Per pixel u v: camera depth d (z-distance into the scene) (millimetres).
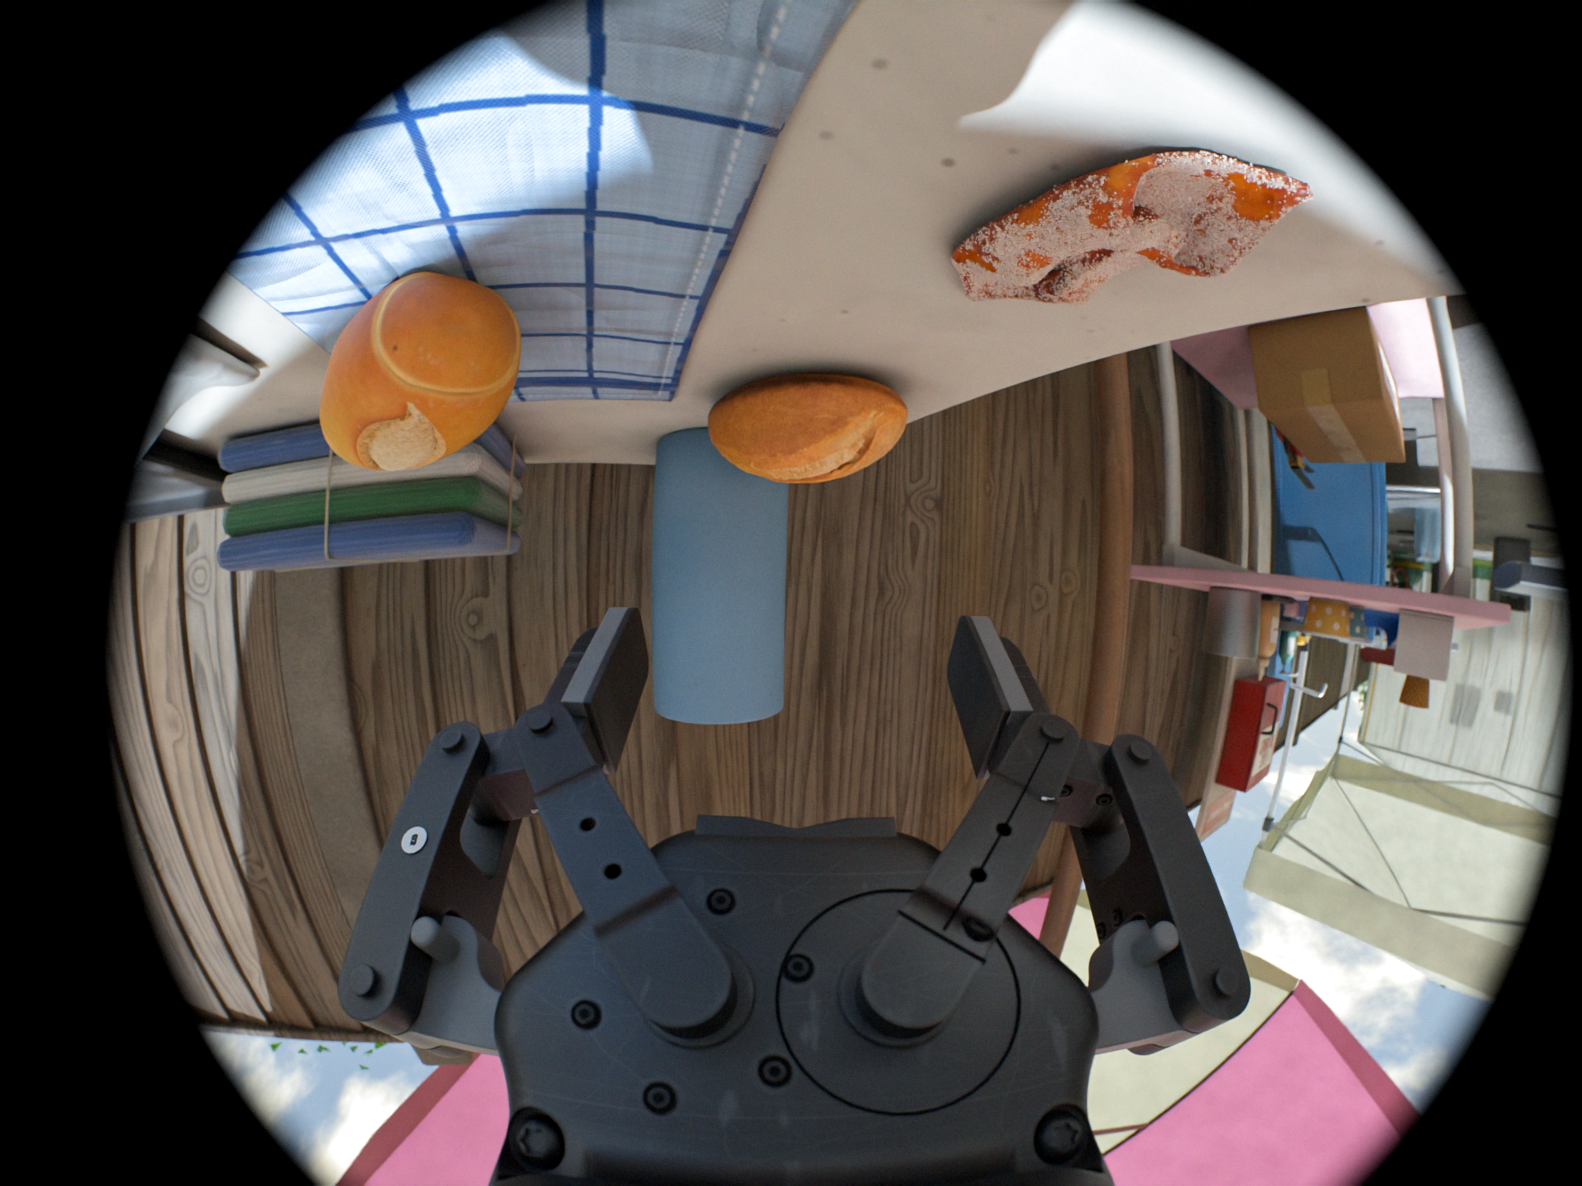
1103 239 87
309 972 398
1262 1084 884
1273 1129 719
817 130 75
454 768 74
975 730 115
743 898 65
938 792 858
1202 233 77
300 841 398
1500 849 1484
